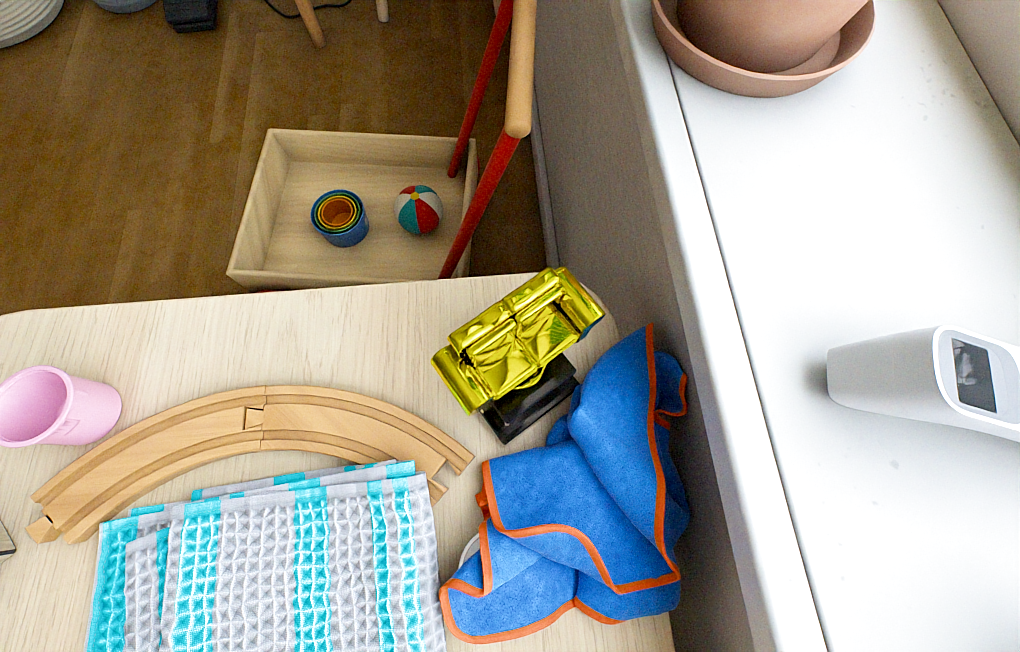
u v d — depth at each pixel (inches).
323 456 12.29
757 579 7.76
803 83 10.55
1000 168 10.58
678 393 12.13
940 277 9.62
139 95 38.02
